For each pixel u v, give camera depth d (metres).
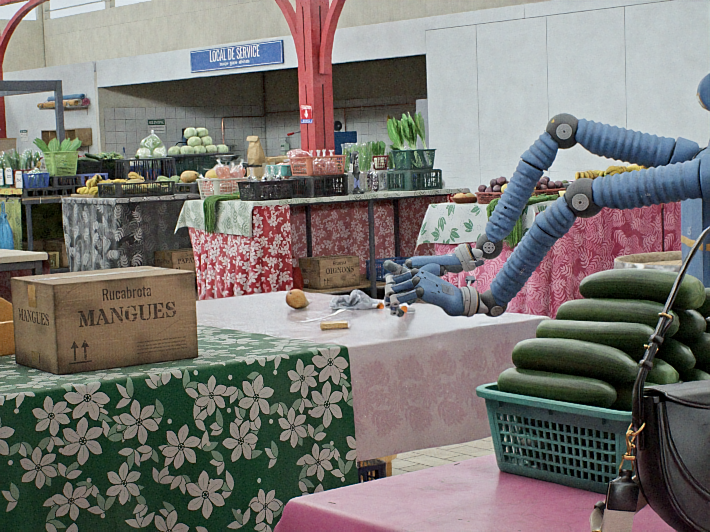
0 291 7.028
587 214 3.982
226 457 3.597
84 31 34.624
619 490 1.590
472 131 17.641
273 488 3.690
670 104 15.267
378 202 13.124
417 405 4.009
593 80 16.067
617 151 4.383
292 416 3.733
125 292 3.605
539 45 16.658
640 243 9.601
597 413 1.831
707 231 1.609
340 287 11.852
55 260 15.072
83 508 3.364
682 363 1.932
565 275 9.161
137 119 25.247
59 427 3.330
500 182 9.401
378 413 3.922
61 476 3.334
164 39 31.867
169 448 3.510
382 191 12.327
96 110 24.838
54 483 3.324
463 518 1.775
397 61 23.853
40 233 16.158
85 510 3.367
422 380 4.017
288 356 3.730
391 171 12.347
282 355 3.723
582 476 1.888
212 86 26.160
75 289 3.531
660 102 15.368
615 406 1.895
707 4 14.797
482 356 4.153
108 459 3.401
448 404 4.077
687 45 15.034
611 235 9.428
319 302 4.912
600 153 4.402
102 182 13.495
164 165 15.714
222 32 30.086
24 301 3.661
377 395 3.919
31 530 3.290
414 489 1.930
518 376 1.967
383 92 24.196
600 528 1.592
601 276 2.024
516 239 9.012
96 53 34.265
